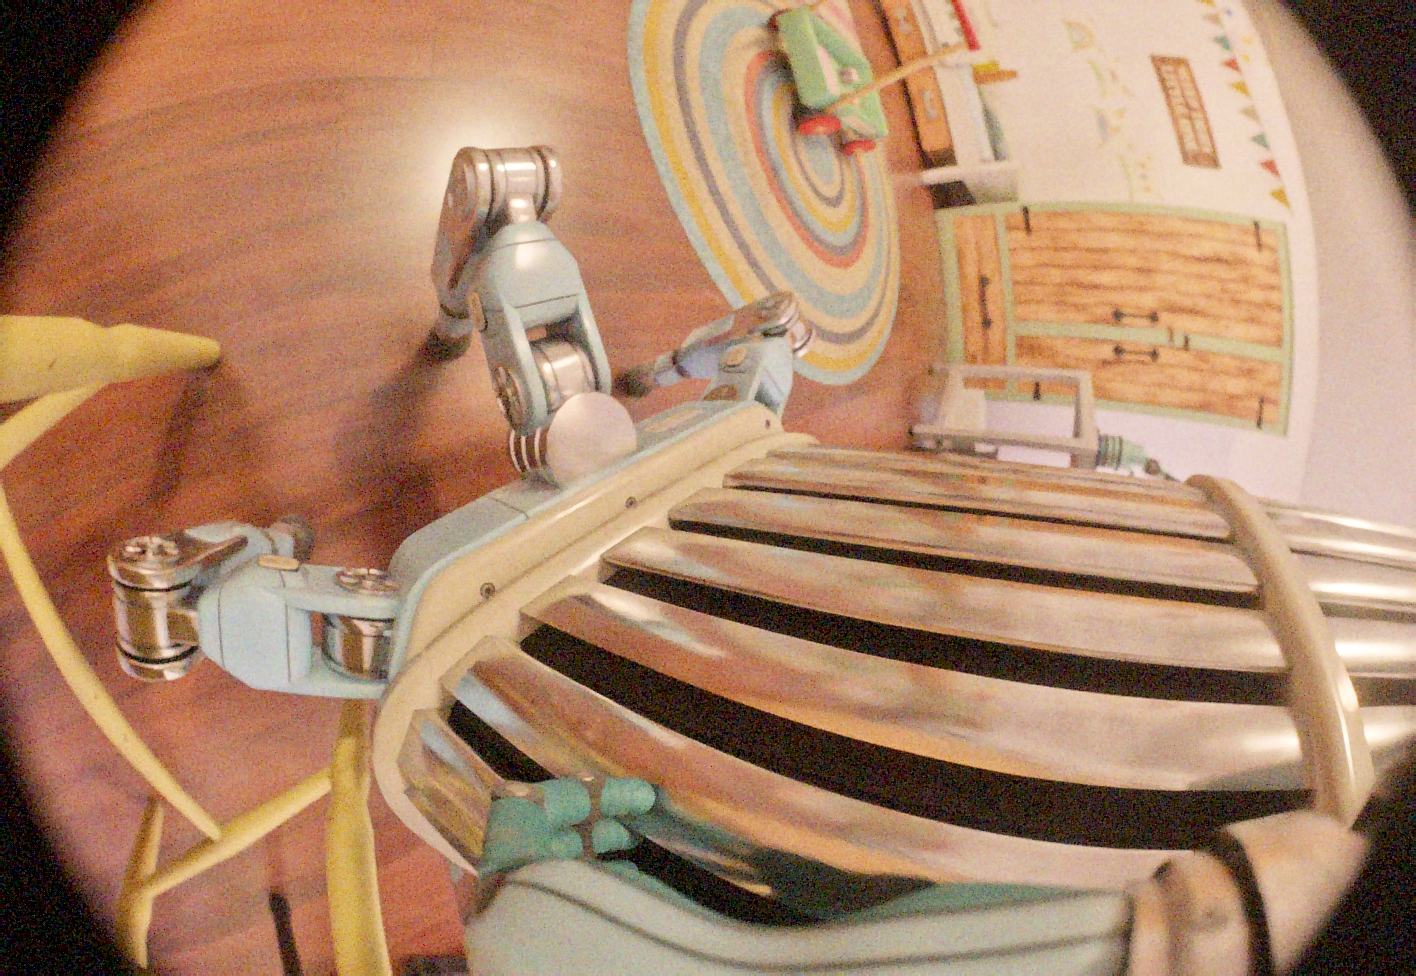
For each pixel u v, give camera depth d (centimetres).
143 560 7.6
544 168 20.5
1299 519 7.9
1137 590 11.4
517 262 20.6
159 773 8.4
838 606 15.0
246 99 13.0
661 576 20.5
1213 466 142.2
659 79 50.3
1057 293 151.9
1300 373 79.8
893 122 131.0
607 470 25.8
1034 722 8.5
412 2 20.6
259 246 21.2
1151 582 11.0
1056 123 141.4
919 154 159.1
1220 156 73.3
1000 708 9.3
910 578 15.3
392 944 29.9
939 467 24.5
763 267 76.3
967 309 187.0
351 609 16.1
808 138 83.4
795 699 11.8
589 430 25.2
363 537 34.6
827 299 95.8
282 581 13.9
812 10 56.7
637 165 51.9
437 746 13.5
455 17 25.6
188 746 16.6
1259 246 63.0
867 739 9.9
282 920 16.3
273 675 12.7
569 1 34.8
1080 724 7.7
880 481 23.4
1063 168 153.1
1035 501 17.6
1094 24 83.1
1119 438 116.4
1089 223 126.7
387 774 13.8
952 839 6.8
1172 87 72.5
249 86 12.5
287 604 13.7
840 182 97.1
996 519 17.2
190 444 19.6
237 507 24.1
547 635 20.3
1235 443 127.4
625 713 12.7
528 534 21.0
